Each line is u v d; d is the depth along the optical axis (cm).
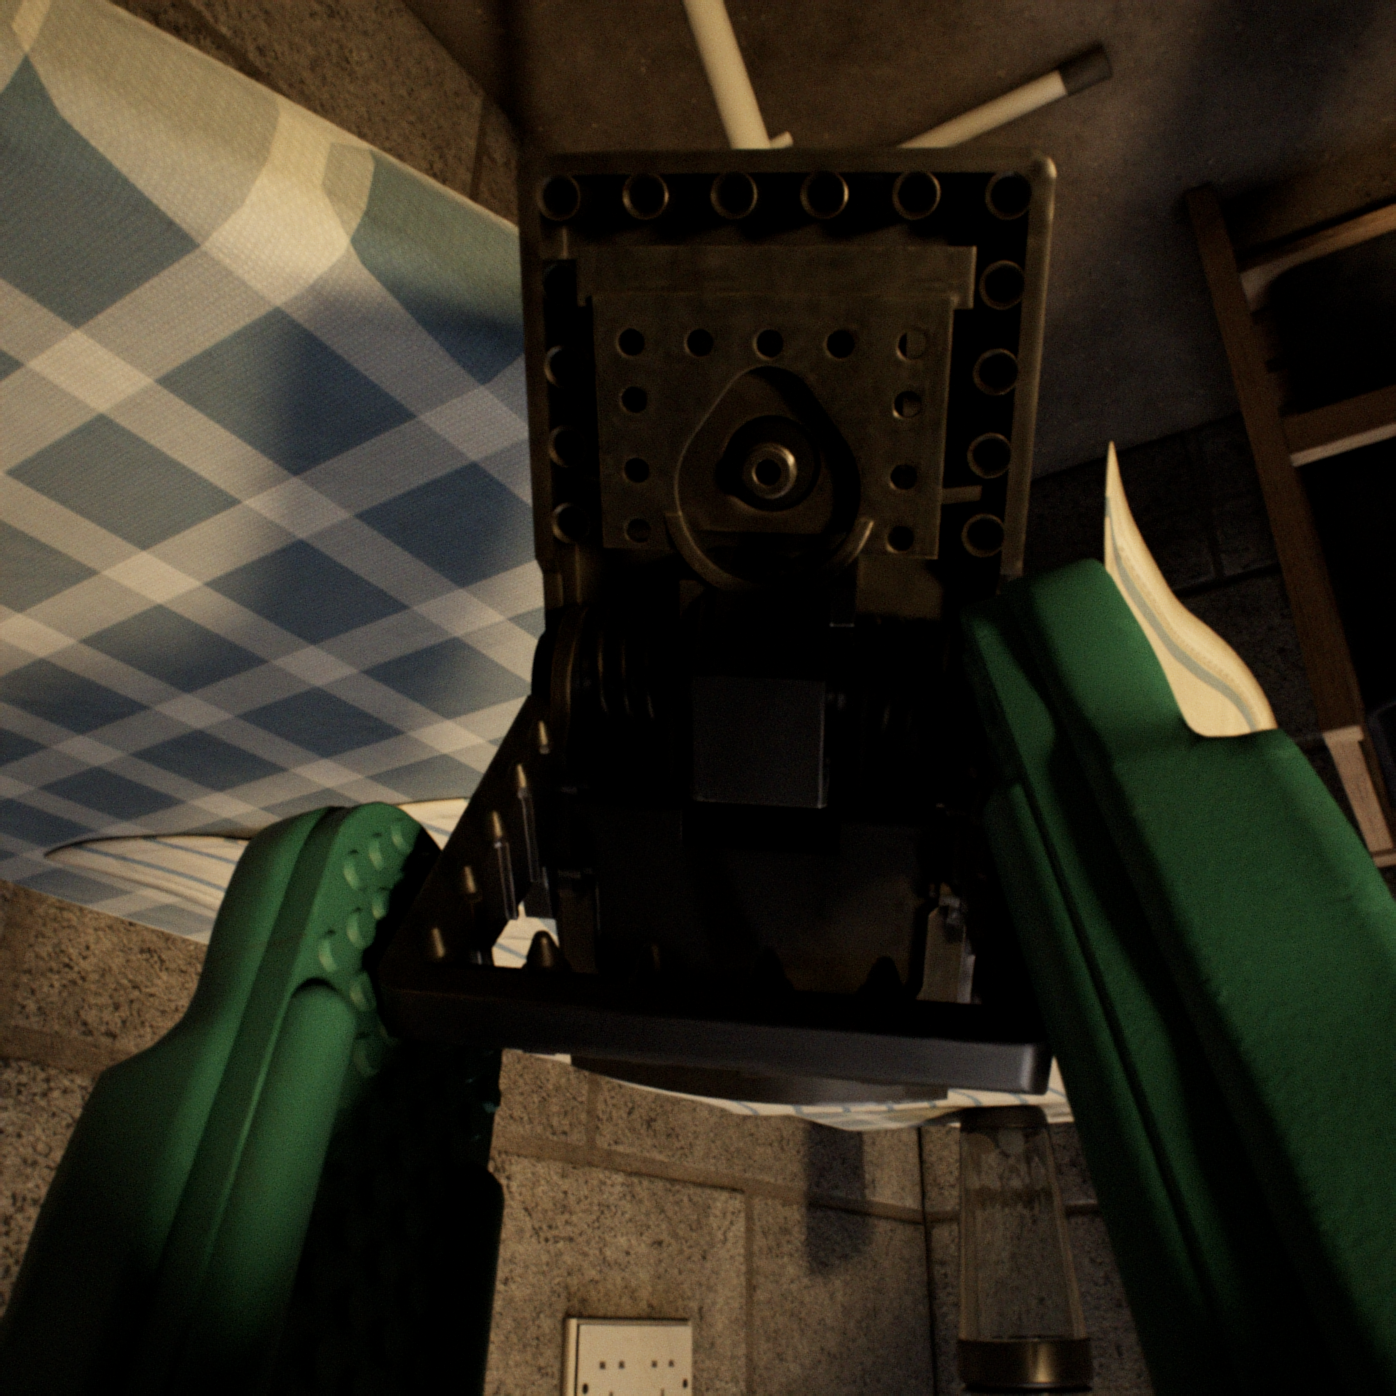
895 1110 87.4
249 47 85.0
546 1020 8.4
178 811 38.0
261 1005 8.0
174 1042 7.9
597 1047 8.5
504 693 30.7
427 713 31.7
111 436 21.9
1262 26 104.5
